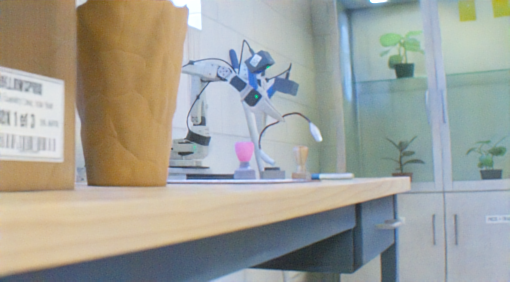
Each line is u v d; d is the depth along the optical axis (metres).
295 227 0.786
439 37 2.691
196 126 1.653
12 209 0.297
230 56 2.376
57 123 0.556
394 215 1.472
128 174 0.753
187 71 1.452
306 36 3.375
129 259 0.450
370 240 1.179
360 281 2.716
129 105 0.759
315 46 3.491
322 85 3.434
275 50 2.878
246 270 2.334
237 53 2.463
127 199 0.384
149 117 0.761
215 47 2.283
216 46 2.292
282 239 0.739
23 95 0.519
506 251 2.381
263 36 2.754
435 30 2.705
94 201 0.355
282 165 2.803
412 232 2.624
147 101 0.761
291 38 3.123
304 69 3.270
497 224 2.423
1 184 0.487
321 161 3.369
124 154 0.756
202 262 0.549
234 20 2.474
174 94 0.798
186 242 0.527
